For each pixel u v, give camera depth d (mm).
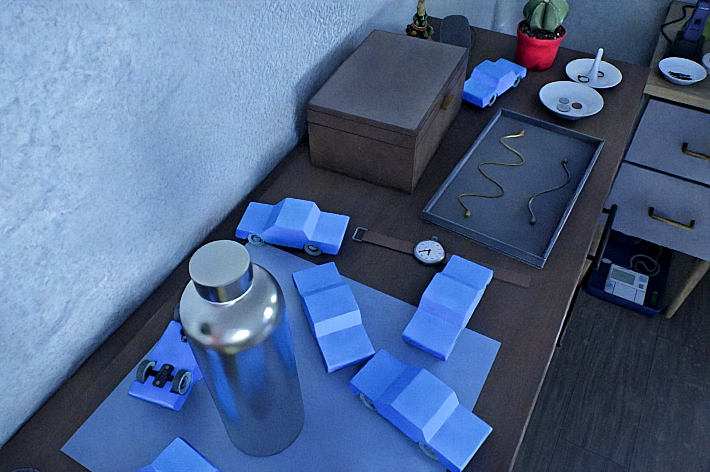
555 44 1027
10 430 592
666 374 1576
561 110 967
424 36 978
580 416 1496
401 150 787
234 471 563
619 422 1482
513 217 798
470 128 951
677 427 1470
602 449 1434
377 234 781
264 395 480
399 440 583
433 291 654
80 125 537
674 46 1268
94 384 632
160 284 737
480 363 644
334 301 645
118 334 677
